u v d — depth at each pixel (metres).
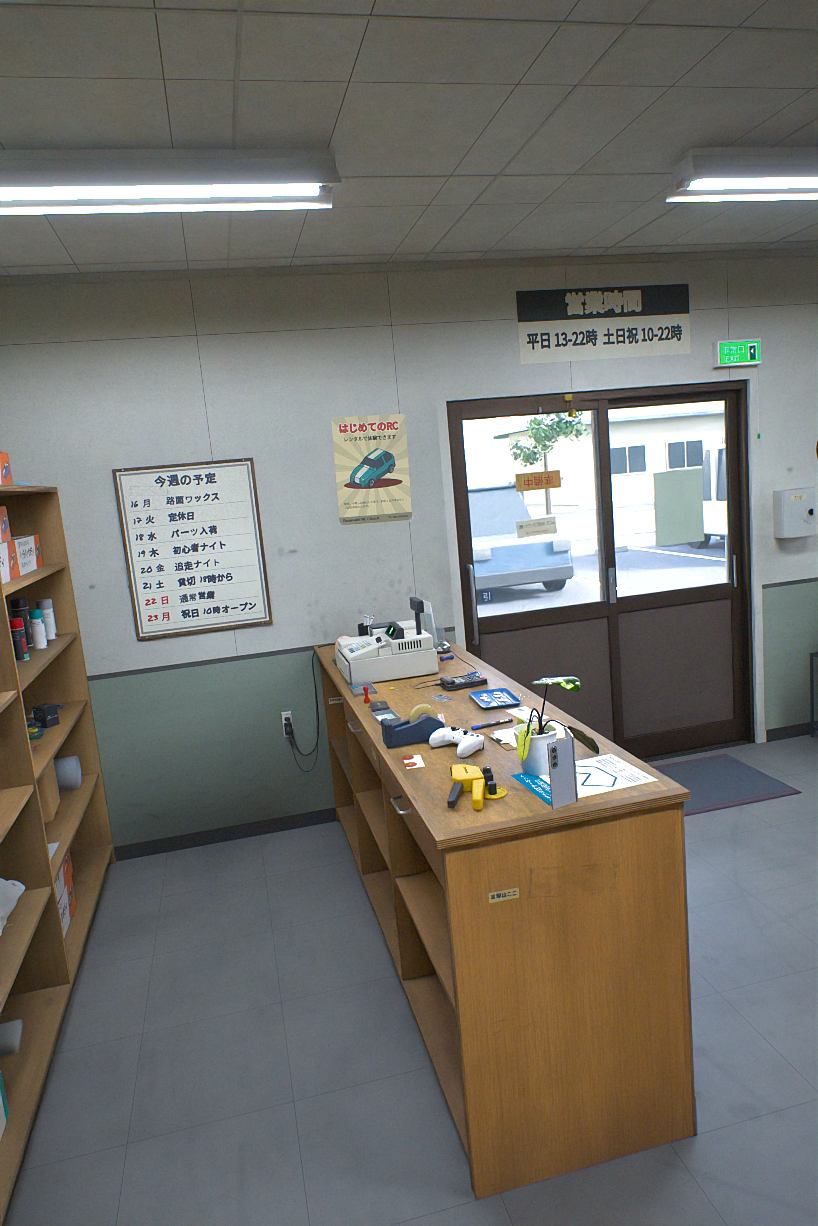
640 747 4.472
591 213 3.256
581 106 2.263
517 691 2.786
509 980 1.811
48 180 2.190
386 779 2.388
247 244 3.244
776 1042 2.275
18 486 2.845
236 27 1.723
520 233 3.444
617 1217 1.796
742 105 2.356
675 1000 1.923
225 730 3.852
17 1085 2.247
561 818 1.772
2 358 3.419
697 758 4.422
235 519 3.719
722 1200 1.813
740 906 2.963
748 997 2.471
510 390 3.947
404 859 2.531
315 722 3.948
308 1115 2.168
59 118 2.052
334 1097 2.223
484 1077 1.831
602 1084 1.908
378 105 2.143
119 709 3.725
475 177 2.736
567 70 2.048
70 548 3.583
